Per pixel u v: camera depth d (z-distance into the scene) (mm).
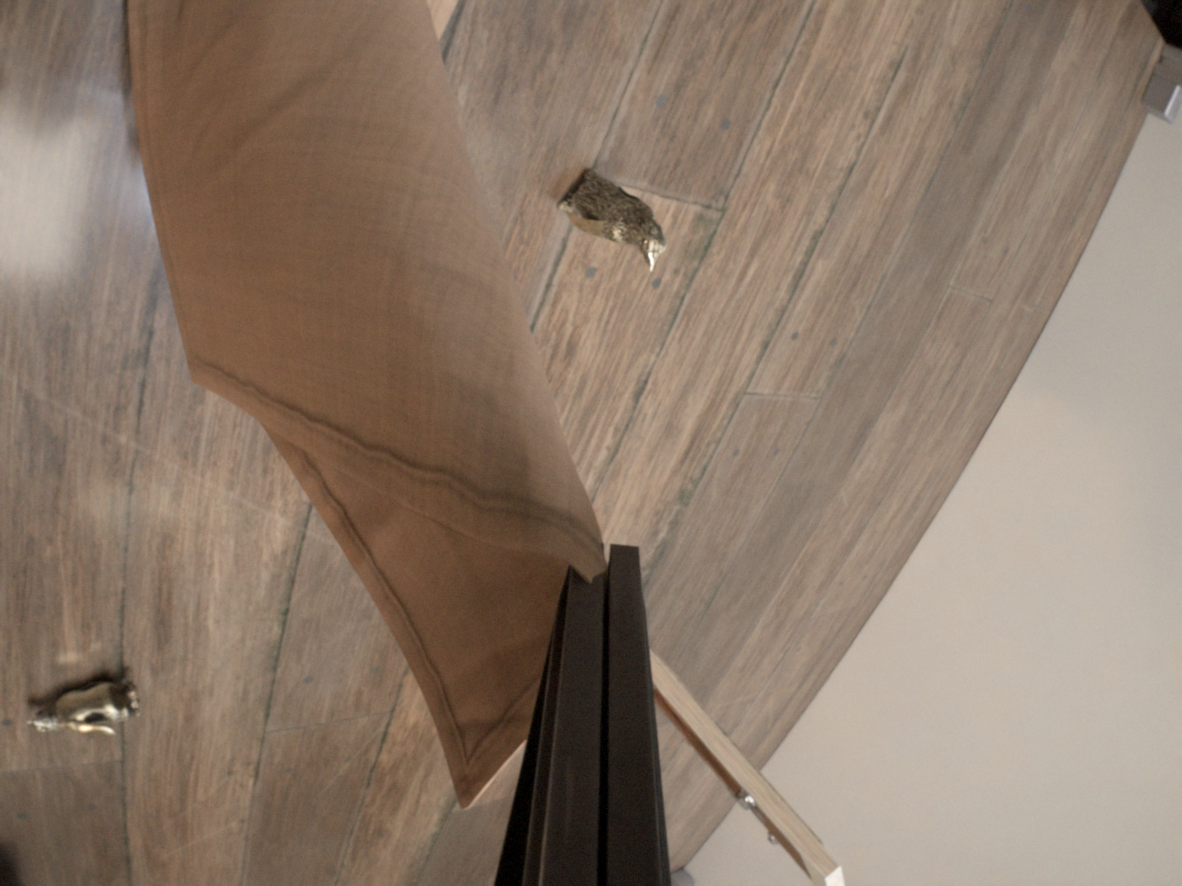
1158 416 620
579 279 374
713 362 460
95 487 291
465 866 659
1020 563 717
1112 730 636
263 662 395
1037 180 555
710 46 339
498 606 159
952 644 767
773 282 450
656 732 125
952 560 771
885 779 814
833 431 577
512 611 156
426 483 139
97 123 222
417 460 140
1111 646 645
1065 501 686
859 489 652
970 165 496
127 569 319
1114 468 651
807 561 672
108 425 282
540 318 374
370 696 457
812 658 811
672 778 791
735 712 777
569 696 93
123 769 377
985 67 449
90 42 206
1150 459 625
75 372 263
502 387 138
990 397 710
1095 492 664
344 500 203
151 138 209
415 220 148
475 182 164
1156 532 619
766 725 852
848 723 853
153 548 322
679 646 629
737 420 503
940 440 694
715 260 416
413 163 152
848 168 432
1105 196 641
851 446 604
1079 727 661
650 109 342
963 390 667
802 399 531
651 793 78
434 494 138
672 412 464
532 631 151
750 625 679
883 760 818
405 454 142
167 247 220
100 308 257
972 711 746
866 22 378
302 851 512
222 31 179
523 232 343
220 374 211
